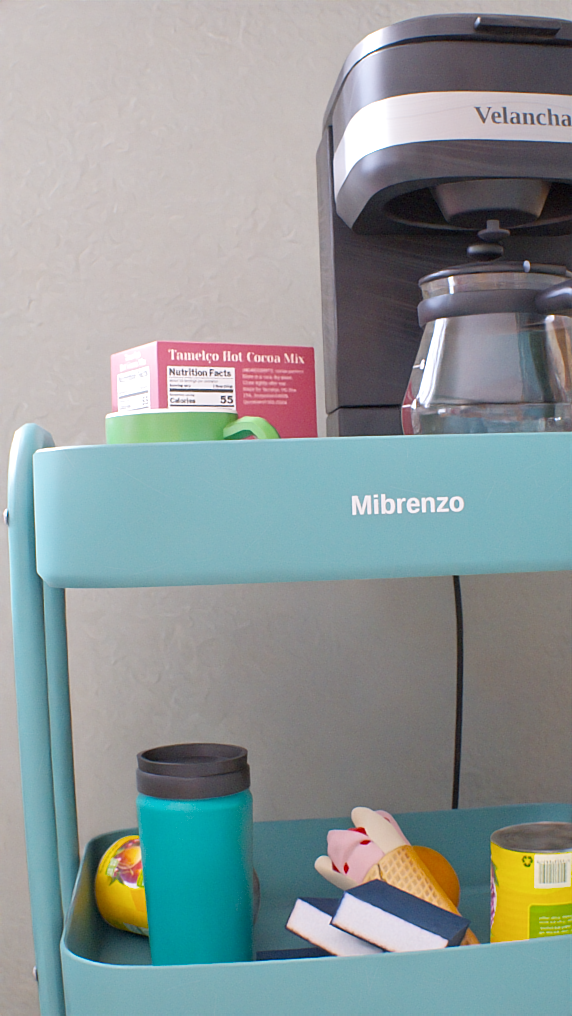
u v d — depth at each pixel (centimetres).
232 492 67.4
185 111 107.7
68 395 107.1
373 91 73.3
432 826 101.6
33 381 106.9
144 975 67.2
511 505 68.7
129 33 107.2
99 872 92.7
